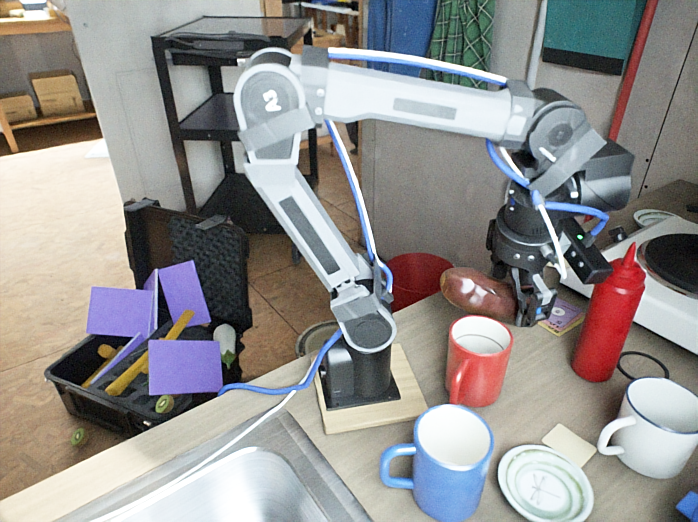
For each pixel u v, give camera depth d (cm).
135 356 176.0
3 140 419.1
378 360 63.7
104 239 282.2
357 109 47.2
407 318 82.8
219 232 173.3
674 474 57.9
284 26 236.1
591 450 61.0
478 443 54.8
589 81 144.9
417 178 219.0
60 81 404.4
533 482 57.0
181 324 177.8
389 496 56.6
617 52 131.3
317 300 233.6
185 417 66.0
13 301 234.6
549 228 51.8
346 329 59.1
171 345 161.7
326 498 56.1
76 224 297.0
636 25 126.9
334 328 199.8
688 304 74.5
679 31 123.7
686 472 59.2
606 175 52.6
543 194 52.3
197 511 60.8
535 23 152.6
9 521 54.8
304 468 59.3
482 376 63.5
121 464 60.3
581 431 63.9
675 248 84.8
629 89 131.1
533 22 153.0
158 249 192.4
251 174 49.1
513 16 157.8
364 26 214.4
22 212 310.2
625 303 63.2
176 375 158.4
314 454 60.7
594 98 145.2
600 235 105.4
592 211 53.2
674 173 134.4
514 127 48.7
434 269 219.0
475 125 48.7
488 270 94.6
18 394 187.1
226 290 180.9
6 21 356.2
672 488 57.5
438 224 217.4
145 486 57.6
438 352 76.0
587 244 61.4
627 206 116.5
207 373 164.6
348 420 64.3
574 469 57.0
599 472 59.1
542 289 60.1
